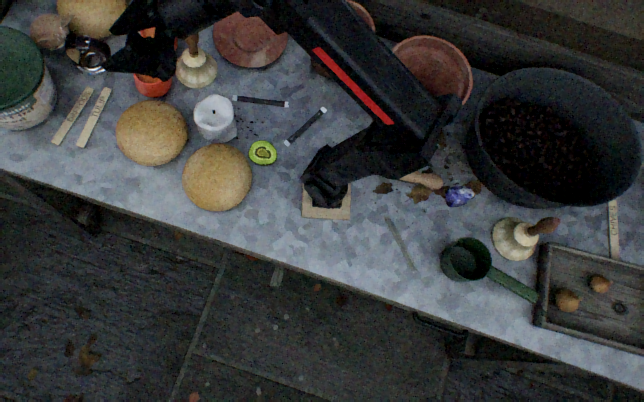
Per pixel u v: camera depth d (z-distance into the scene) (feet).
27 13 3.610
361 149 2.307
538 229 3.108
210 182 3.160
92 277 5.803
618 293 3.418
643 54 3.323
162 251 5.957
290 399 5.638
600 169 3.530
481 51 3.664
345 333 5.892
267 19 1.835
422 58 3.471
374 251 3.362
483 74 3.835
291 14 1.731
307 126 3.552
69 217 5.144
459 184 3.560
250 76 3.643
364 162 2.280
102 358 5.576
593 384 6.013
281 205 3.390
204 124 3.245
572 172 3.656
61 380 5.481
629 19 3.237
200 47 3.670
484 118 3.657
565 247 3.381
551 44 3.455
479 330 3.283
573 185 3.627
